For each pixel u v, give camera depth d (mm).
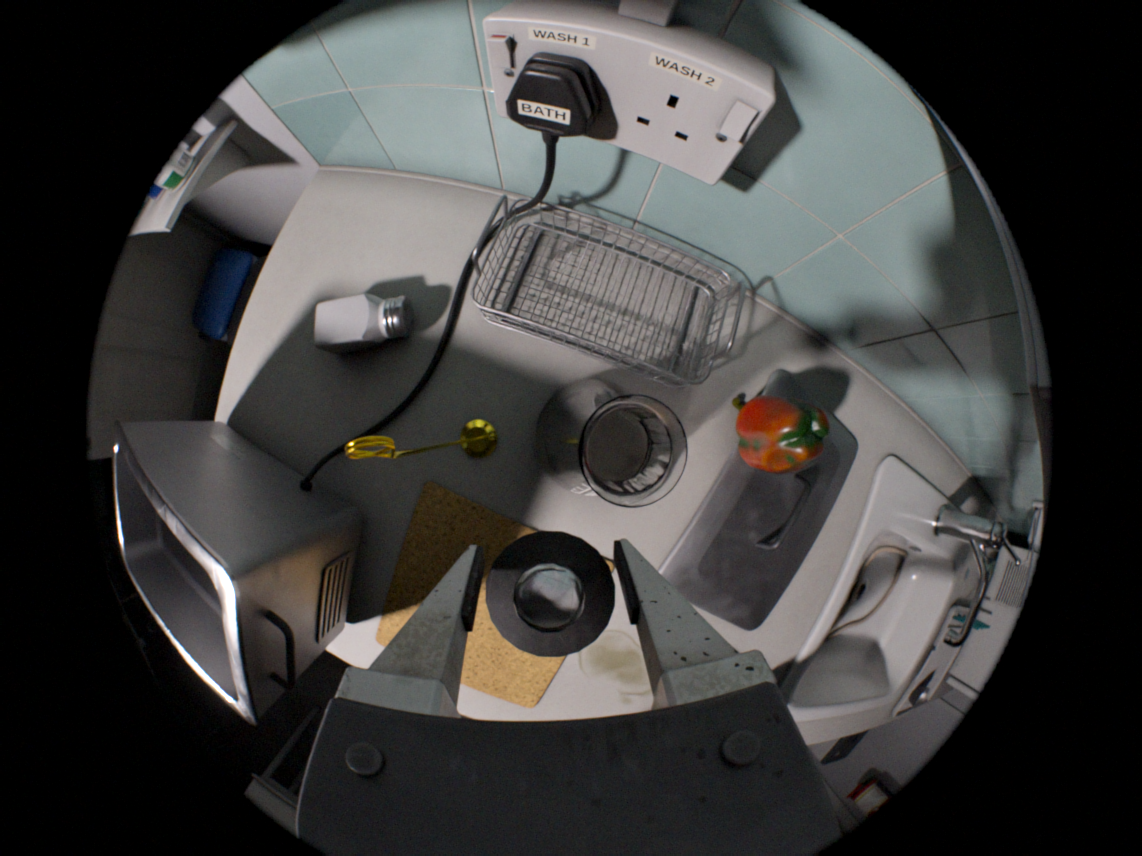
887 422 363
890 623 496
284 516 225
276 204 478
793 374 353
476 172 302
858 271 215
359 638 336
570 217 337
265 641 165
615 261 340
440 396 336
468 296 334
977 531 261
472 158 278
